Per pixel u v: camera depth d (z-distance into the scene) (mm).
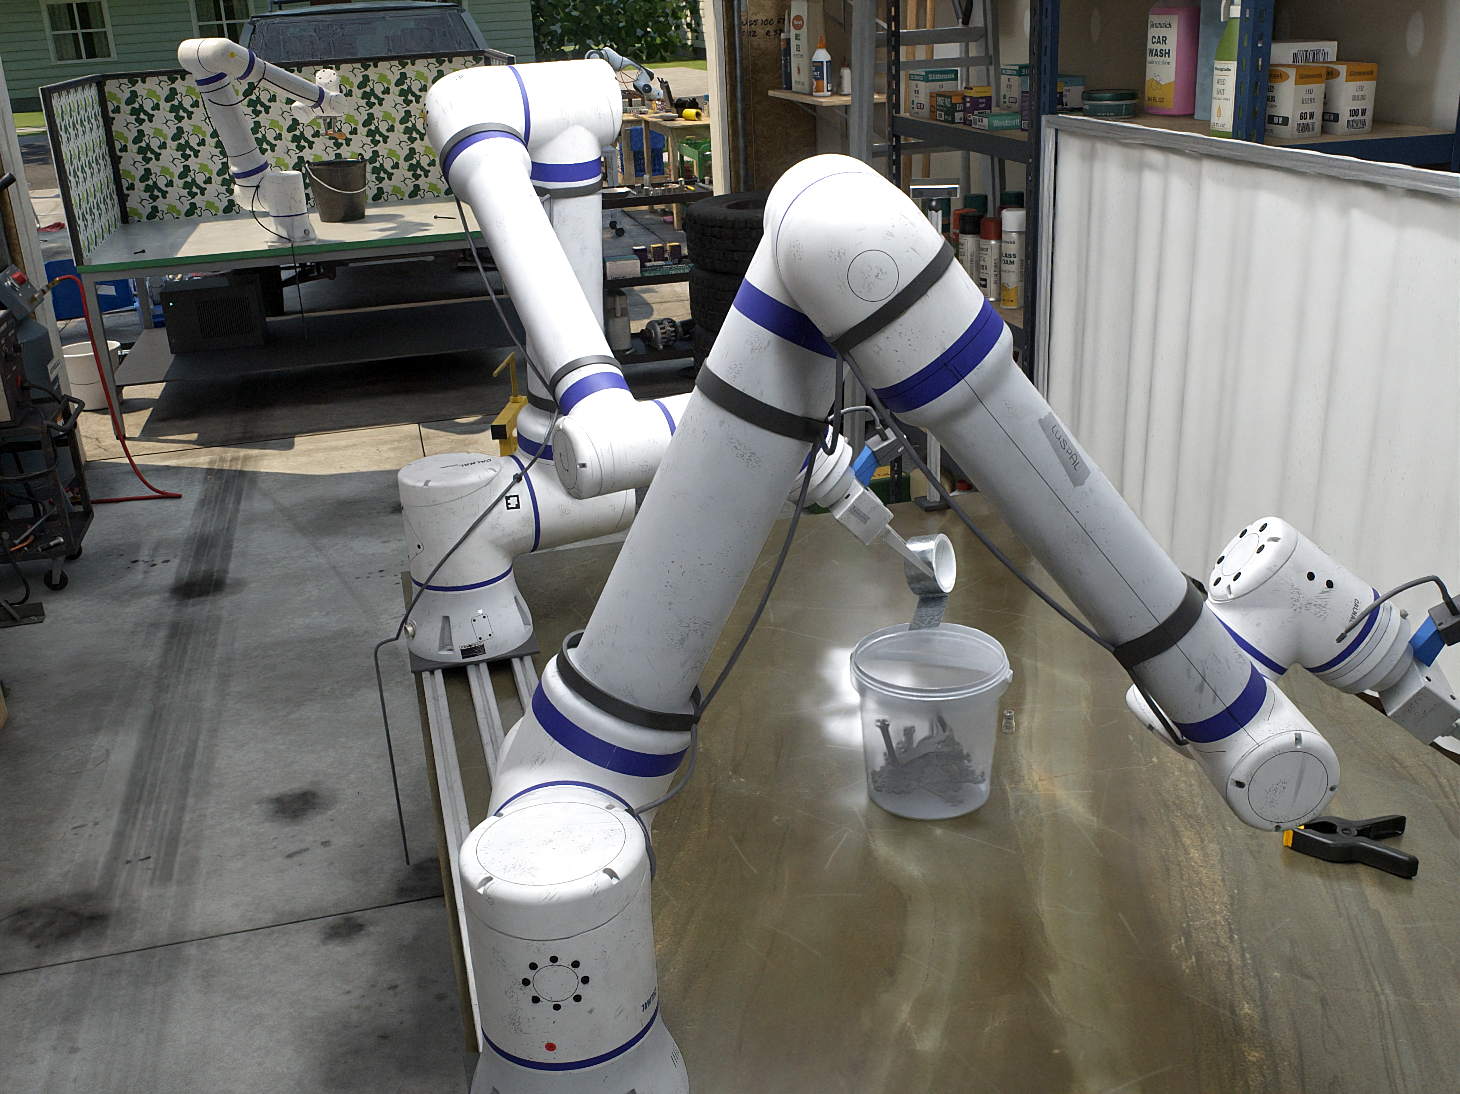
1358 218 1895
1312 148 2374
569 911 1127
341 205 6621
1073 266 2710
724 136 5911
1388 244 1866
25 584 4403
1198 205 2260
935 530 2711
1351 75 2422
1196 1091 1323
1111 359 2625
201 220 6969
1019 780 1856
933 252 1048
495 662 2257
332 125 6548
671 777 1354
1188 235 2321
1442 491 1839
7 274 4870
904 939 1558
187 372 6248
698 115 10816
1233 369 2230
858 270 1030
